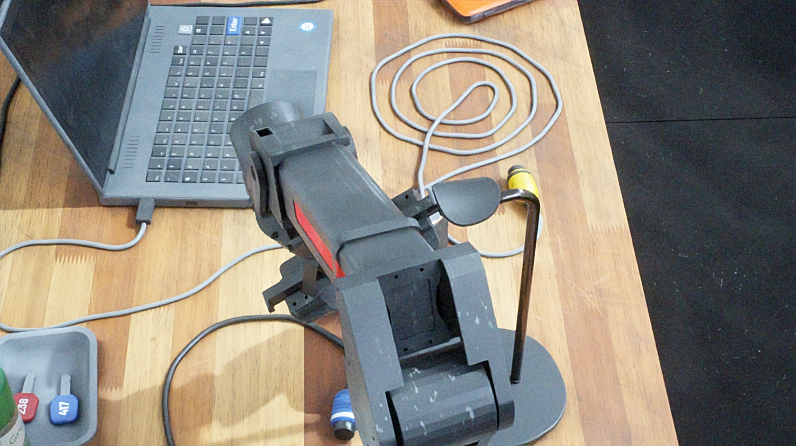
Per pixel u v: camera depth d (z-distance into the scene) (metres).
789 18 3.010
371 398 0.774
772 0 3.055
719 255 2.517
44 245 1.387
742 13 3.022
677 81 2.860
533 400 1.242
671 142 2.729
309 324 1.309
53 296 1.340
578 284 1.353
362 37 1.623
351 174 0.909
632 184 2.646
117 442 1.221
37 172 1.461
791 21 3.003
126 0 1.568
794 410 2.274
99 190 1.409
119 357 1.287
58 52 1.375
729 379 2.318
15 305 1.331
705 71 2.883
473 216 1.049
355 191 0.886
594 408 1.249
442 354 0.805
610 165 1.472
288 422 1.237
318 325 1.309
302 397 1.256
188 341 1.301
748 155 2.704
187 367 1.280
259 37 1.595
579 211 1.424
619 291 1.347
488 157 1.480
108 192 1.418
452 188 1.060
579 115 1.528
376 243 0.821
